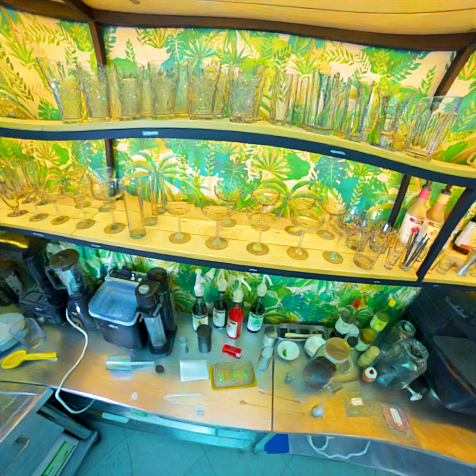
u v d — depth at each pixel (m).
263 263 0.633
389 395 0.839
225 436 0.917
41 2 0.563
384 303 1.119
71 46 0.631
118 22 0.562
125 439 1.172
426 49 0.535
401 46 0.530
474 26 0.493
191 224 0.783
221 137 0.471
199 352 1.035
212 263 0.649
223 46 0.607
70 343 0.930
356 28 0.513
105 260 1.144
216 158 0.817
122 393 0.781
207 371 0.943
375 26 0.496
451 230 0.515
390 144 0.708
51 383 0.764
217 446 1.196
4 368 0.797
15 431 0.665
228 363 0.998
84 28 0.604
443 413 0.794
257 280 1.097
